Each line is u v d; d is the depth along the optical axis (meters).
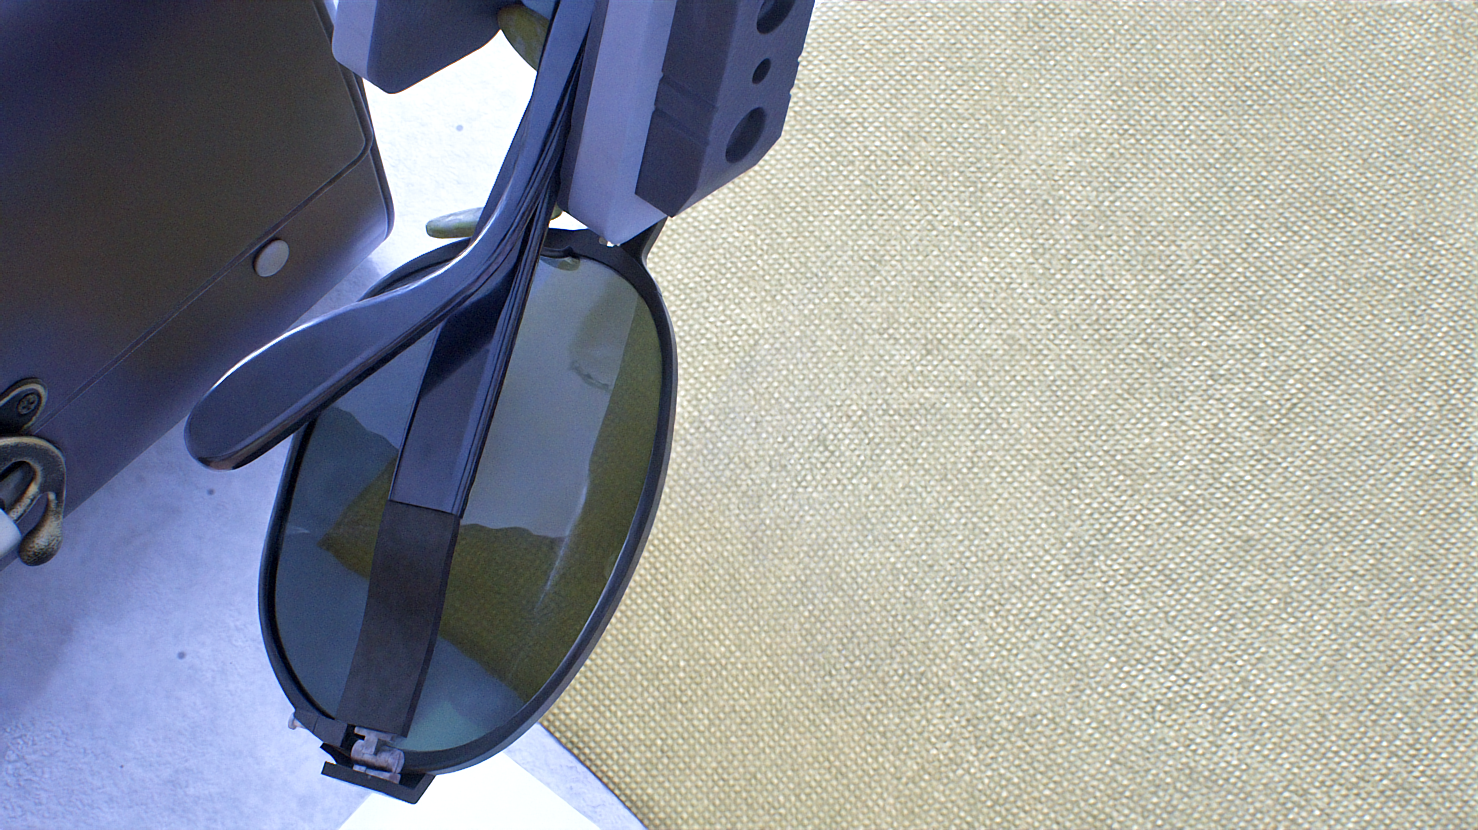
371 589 0.352
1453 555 0.640
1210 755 0.624
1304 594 0.638
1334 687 0.629
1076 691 0.631
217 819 0.626
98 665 0.641
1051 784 0.623
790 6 0.346
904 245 0.675
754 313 0.669
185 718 0.635
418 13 0.368
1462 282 0.666
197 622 0.644
